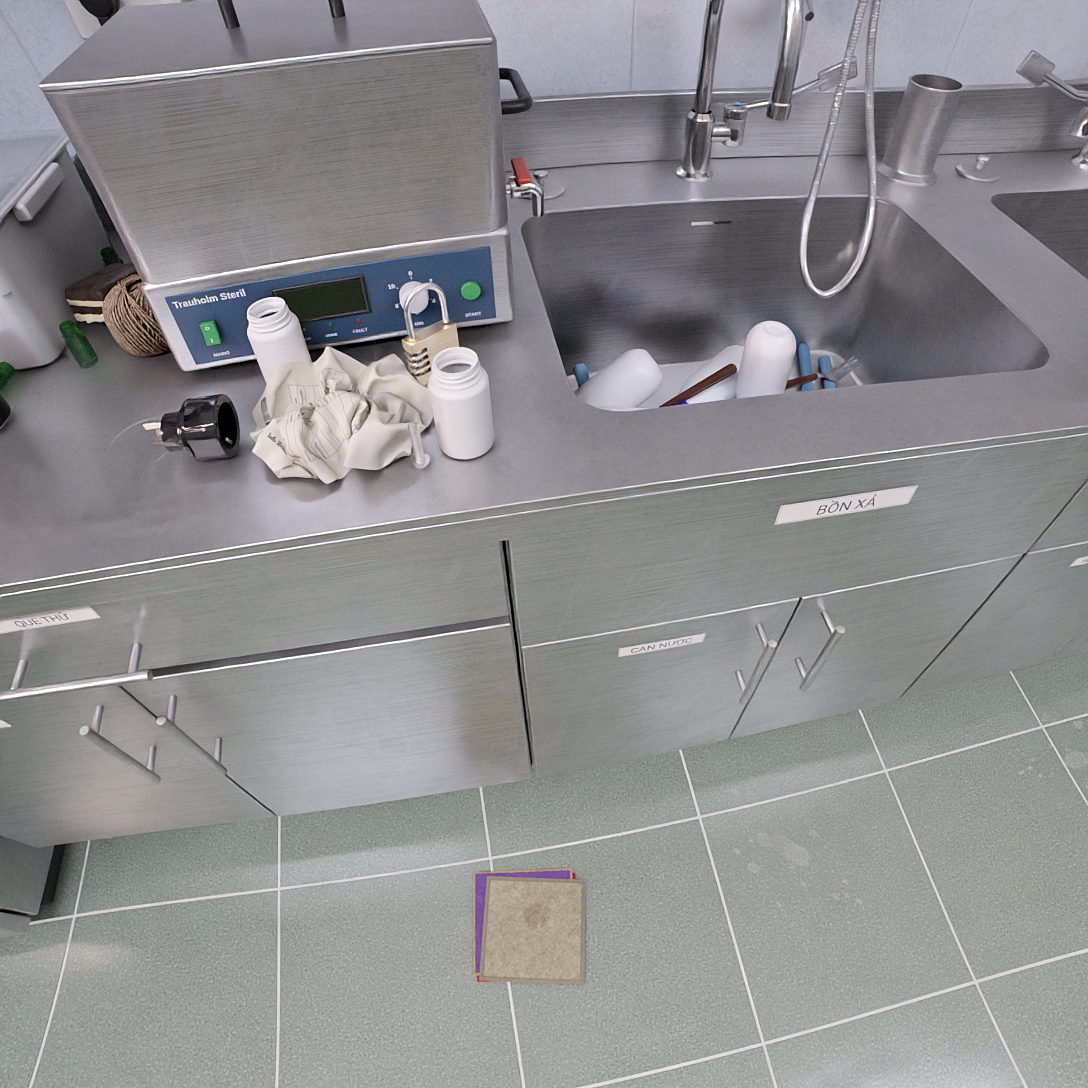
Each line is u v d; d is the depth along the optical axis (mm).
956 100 832
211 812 1041
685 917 1136
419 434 536
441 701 851
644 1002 1053
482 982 1075
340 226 549
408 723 887
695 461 563
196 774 912
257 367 652
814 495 651
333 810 1259
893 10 833
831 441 577
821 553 740
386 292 608
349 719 848
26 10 683
